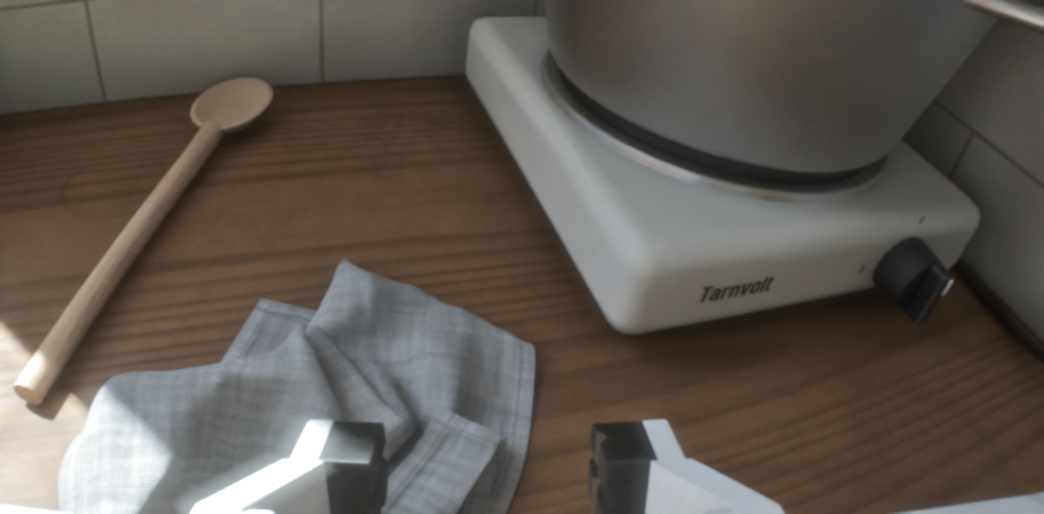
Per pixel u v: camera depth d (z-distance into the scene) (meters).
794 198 0.304
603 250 0.289
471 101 0.471
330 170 0.390
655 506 0.117
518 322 0.314
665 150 0.315
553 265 0.348
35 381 0.241
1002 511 0.082
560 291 0.334
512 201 0.386
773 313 0.338
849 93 0.257
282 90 0.457
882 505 0.253
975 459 0.274
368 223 0.357
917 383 0.308
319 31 0.444
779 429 0.280
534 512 0.241
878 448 0.276
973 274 0.374
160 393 0.217
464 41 0.482
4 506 0.084
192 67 0.431
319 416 0.231
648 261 0.267
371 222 0.358
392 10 0.450
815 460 0.269
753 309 0.308
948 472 0.267
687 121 0.290
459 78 0.497
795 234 0.289
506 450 0.259
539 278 0.339
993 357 0.328
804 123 0.272
